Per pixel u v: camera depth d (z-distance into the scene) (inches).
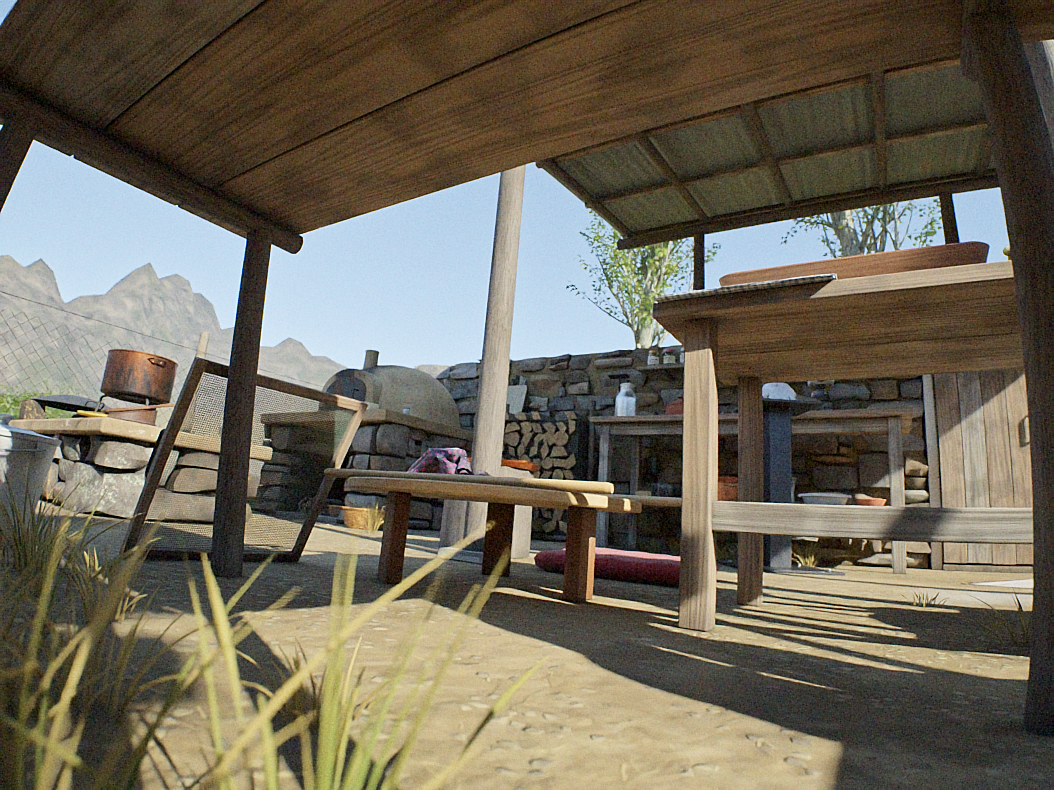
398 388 174.39
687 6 23.90
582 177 164.55
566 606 42.84
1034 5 20.05
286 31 26.91
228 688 17.47
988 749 14.97
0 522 37.56
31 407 112.40
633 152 150.73
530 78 29.24
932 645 32.59
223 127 34.79
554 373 192.91
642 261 315.67
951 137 132.29
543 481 43.06
